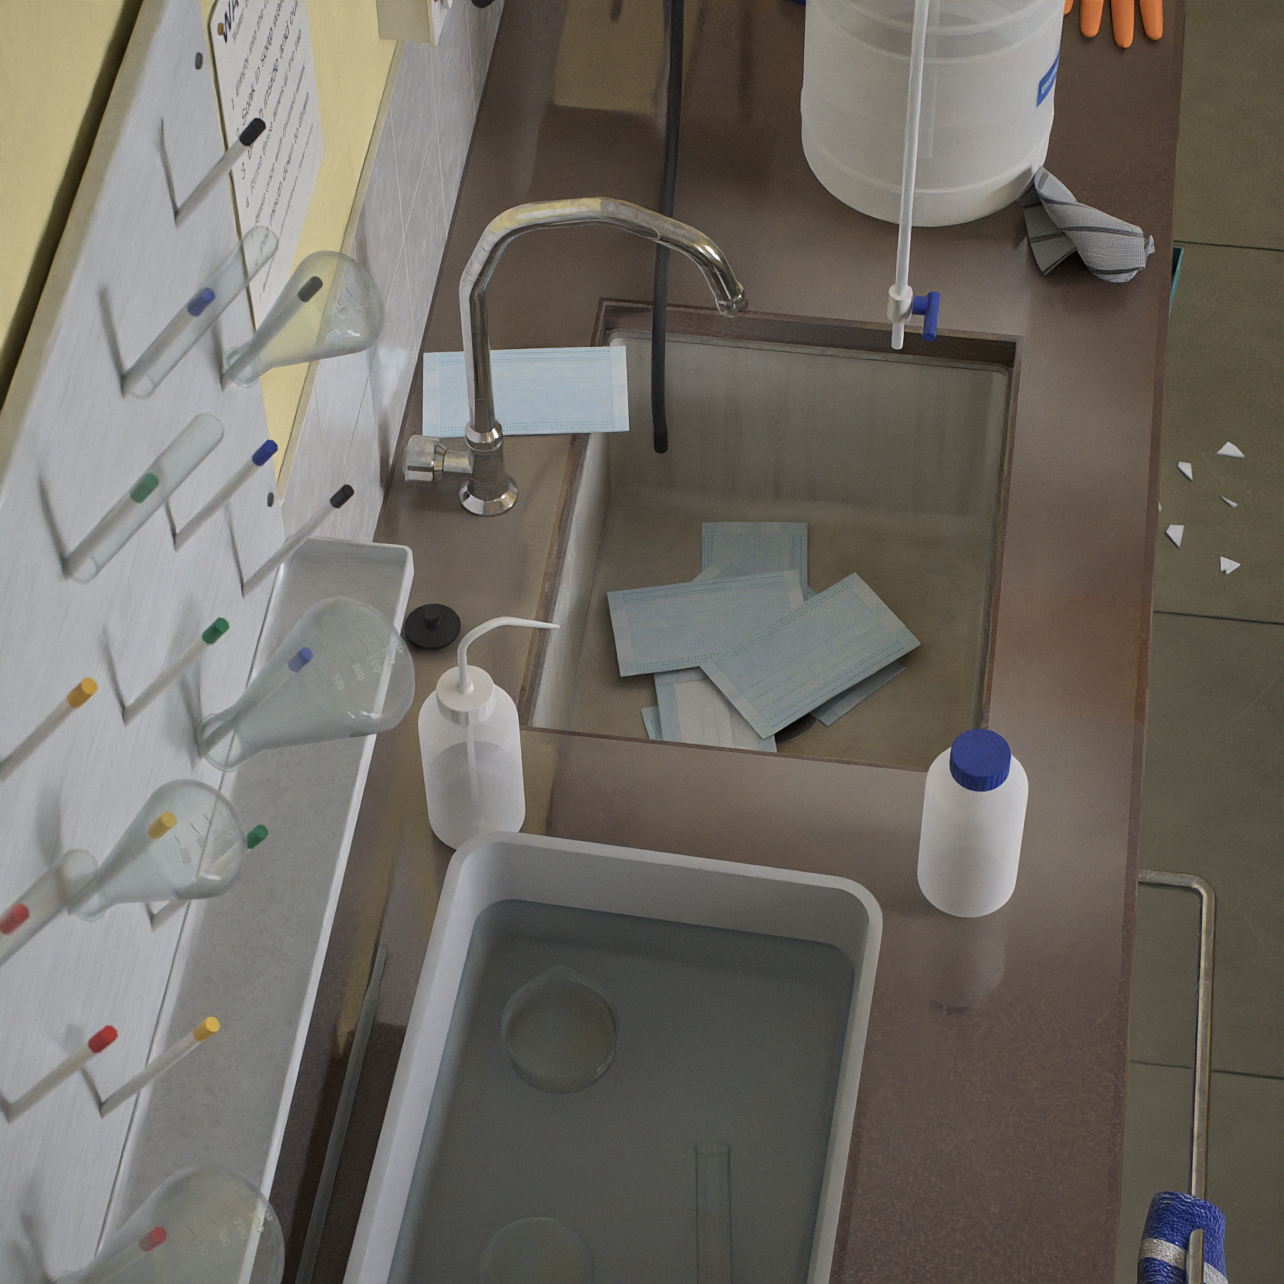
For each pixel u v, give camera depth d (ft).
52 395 5.381
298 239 7.512
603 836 8.155
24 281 5.448
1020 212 9.477
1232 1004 11.182
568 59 9.905
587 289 9.313
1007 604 8.589
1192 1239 7.493
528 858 7.662
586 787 8.248
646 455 9.776
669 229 7.914
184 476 6.340
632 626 9.546
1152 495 8.812
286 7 7.148
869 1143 7.614
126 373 5.832
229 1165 6.445
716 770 8.274
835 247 9.401
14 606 5.286
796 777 8.257
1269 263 13.334
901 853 8.111
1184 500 12.566
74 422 5.528
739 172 9.595
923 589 9.681
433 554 8.721
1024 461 8.893
